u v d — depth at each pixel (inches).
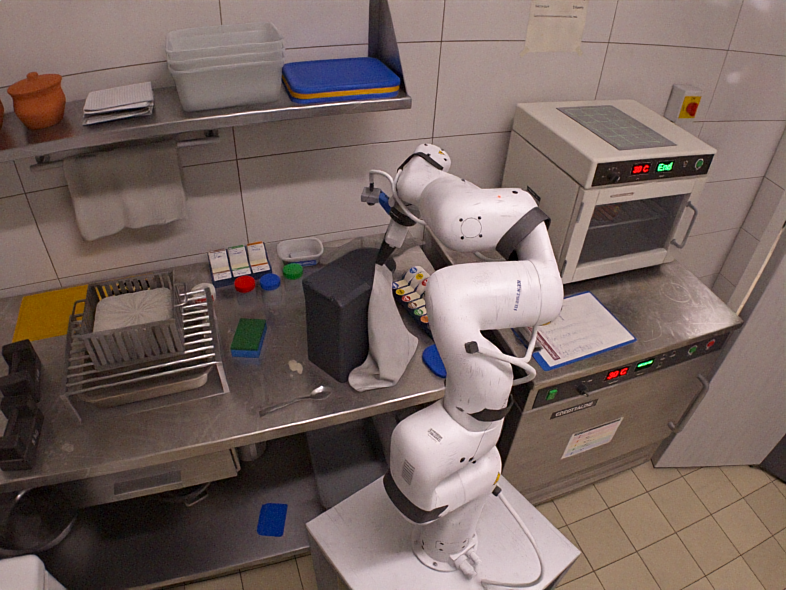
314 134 59.31
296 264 60.07
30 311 55.67
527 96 65.30
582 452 66.89
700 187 59.14
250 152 58.02
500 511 40.59
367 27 53.53
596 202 54.83
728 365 66.15
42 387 47.67
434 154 38.62
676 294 62.96
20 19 41.05
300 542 64.62
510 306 24.94
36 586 34.16
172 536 63.60
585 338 55.95
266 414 47.52
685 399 68.68
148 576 59.18
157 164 52.24
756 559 70.93
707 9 64.98
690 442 77.50
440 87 60.73
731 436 76.72
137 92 45.45
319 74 49.68
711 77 72.93
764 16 68.61
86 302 45.10
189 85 42.84
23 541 59.95
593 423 62.46
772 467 80.98
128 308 46.49
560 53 62.80
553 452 63.64
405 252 67.86
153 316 45.83
